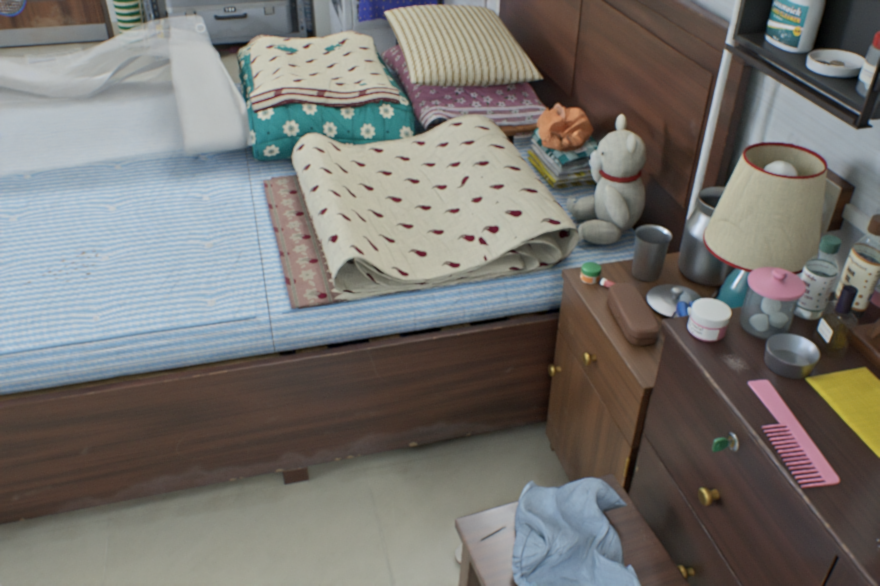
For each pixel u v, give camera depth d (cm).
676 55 178.9
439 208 195.4
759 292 117.0
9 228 196.7
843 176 141.6
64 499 176.5
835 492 97.2
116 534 180.2
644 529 131.3
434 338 177.1
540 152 220.4
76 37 445.0
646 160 199.3
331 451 189.3
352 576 171.7
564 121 212.2
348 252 168.8
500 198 188.1
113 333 163.8
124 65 262.9
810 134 148.2
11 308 169.9
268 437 181.5
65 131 242.5
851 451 102.7
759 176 130.7
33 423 162.7
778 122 156.5
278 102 216.9
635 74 198.5
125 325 165.5
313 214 189.0
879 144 132.6
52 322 166.3
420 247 185.3
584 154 210.1
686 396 122.2
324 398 179.0
